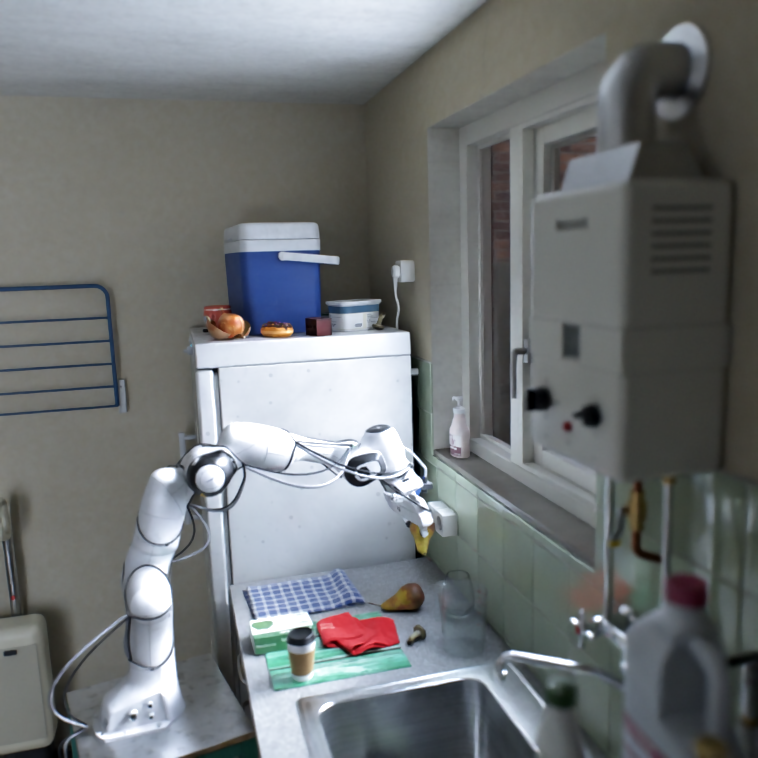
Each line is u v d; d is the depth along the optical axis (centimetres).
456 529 206.6
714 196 96.1
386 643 179.9
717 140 100.0
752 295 96.1
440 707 164.4
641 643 83.9
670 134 109.2
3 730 250.6
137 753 171.7
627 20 117.0
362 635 183.1
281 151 265.3
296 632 166.3
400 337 222.8
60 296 252.8
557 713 82.7
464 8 169.5
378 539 230.7
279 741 145.5
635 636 85.3
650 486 119.4
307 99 259.6
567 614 149.3
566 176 113.1
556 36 138.0
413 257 228.3
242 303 227.9
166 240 259.3
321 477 222.7
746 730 91.7
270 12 168.0
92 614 271.8
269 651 178.1
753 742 91.5
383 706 160.7
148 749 173.0
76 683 274.0
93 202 251.2
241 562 219.9
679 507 112.7
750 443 98.3
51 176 246.5
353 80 234.2
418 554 244.6
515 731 148.2
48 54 195.3
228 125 259.1
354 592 205.5
